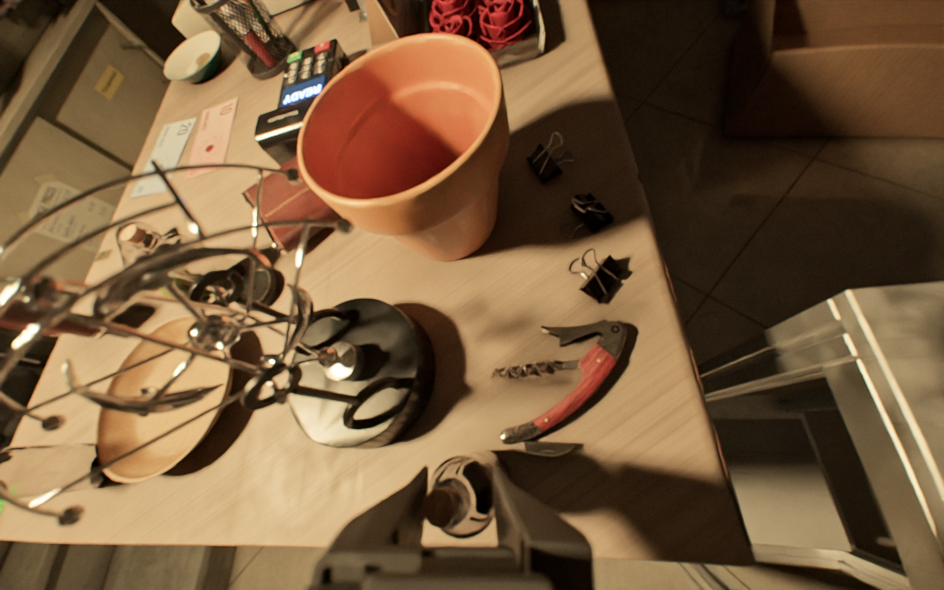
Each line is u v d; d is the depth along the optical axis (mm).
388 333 270
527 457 242
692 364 240
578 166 319
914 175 1052
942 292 210
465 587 90
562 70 369
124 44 1108
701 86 1365
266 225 126
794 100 1077
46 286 113
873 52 921
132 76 1129
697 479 213
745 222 1130
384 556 101
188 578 1046
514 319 282
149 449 326
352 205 199
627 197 295
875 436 218
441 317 300
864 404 223
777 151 1188
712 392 434
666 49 1479
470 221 254
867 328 213
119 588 1093
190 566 1057
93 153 987
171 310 395
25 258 834
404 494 144
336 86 250
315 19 553
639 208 288
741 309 1040
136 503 313
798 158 1161
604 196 301
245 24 463
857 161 1109
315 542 260
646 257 271
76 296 101
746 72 1153
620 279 271
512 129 357
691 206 1198
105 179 1005
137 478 293
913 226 1005
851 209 1063
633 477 222
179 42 1495
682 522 207
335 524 260
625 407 237
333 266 354
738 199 1163
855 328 220
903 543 208
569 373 255
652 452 224
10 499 123
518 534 118
